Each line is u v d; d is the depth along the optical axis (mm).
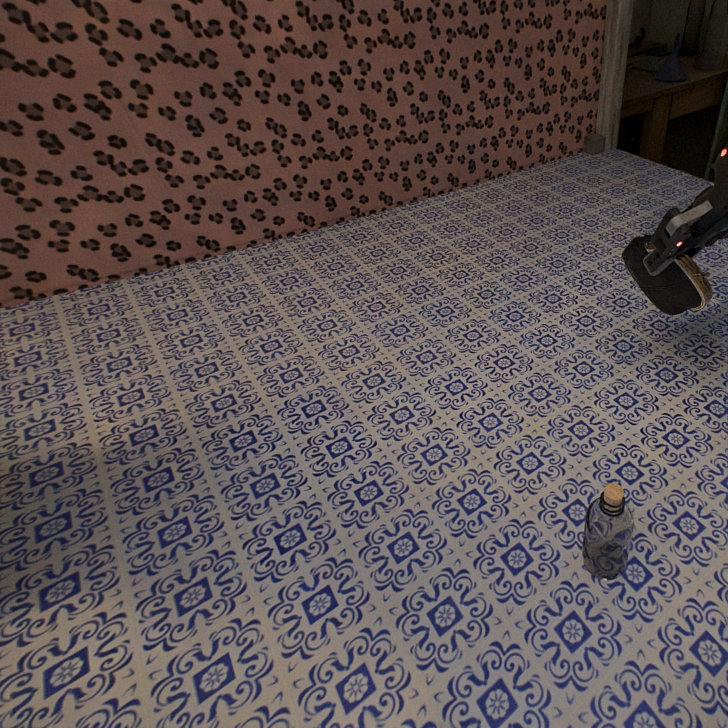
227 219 882
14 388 655
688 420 604
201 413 618
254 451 574
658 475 545
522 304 788
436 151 1050
